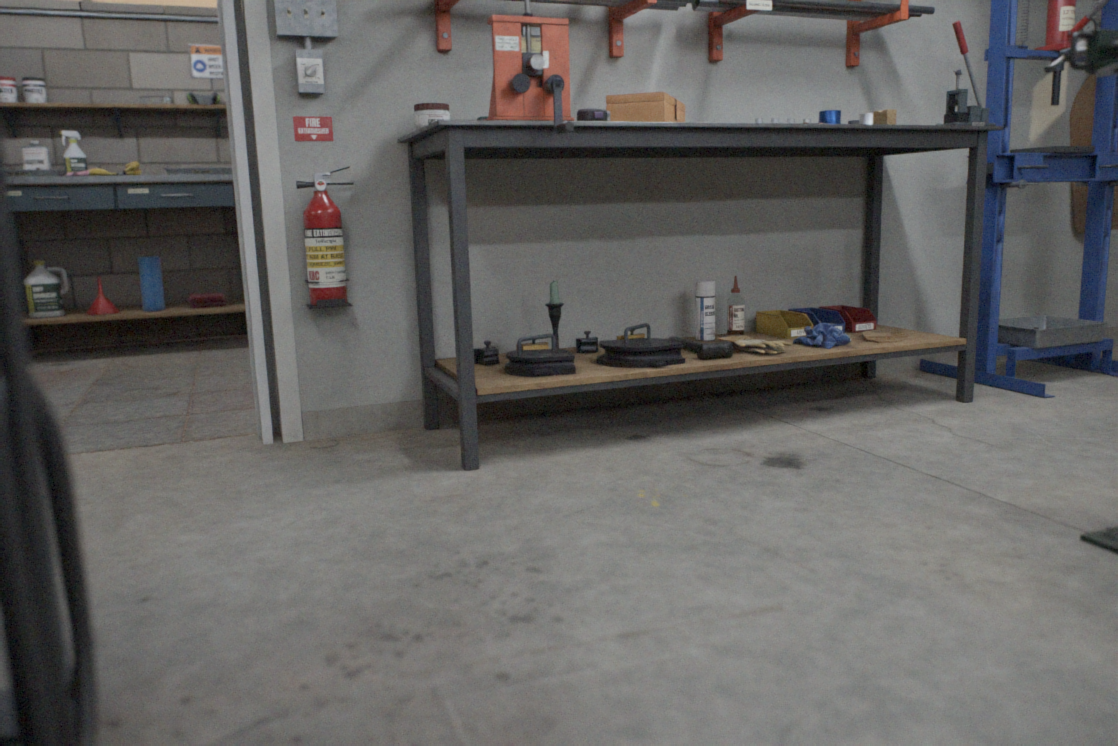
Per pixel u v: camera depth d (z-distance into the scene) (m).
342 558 1.744
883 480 2.134
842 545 1.738
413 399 2.776
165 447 2.635
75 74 4.593
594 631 1.414
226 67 2.505
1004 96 2.995
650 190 2.958
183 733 1.163
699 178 3.018
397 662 1.334
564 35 2.191
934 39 3.283
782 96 3.085
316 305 2.525
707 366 2.525
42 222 4.647
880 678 1.250
